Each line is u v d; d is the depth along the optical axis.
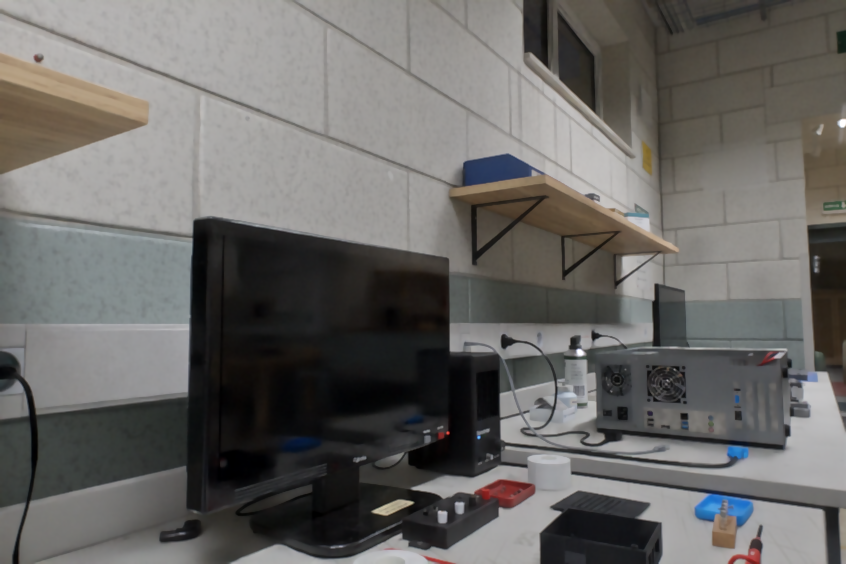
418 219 1.260
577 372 1.674
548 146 1.925
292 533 0.642
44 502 0.608
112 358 0.641
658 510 0.758
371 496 0.779
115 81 0.714
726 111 3.235
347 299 0.721
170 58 0.779
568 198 1.388
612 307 2.461
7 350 0.557
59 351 0.596
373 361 0.758
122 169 0.717
